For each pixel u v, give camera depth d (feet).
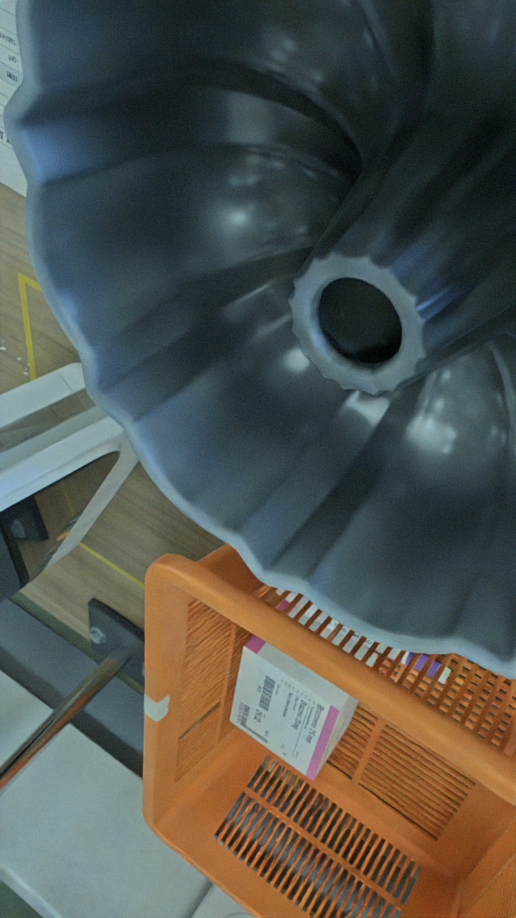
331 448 1.130
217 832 2.046
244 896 1.773
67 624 2.320
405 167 0.755
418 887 1.794
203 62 0.915
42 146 0.847
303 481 1.095
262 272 1.108
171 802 1.855
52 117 0.849
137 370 1.046
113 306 0.997
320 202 1.020
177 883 1.907
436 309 0.686
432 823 1.742
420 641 0.932
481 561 0.967
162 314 1.042
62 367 1.453
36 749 1.908
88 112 0.880
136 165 0.942
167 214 1.037
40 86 0.779
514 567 0.957
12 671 2.293
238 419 1.118
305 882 1.793
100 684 2.047
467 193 0.724
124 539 1.852
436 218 0.703
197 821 1.862
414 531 1.063
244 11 0.893
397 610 0.980
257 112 0.988
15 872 1.884
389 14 0.845
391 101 0.868
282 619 1.103
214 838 1.988
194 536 1.674
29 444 1.347
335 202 0.998
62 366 1.603
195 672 1.507
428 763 1.620
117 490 1.748
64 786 2.034
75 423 1.406
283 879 1.795
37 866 1.898
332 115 0.931
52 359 1.610
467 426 1.085
